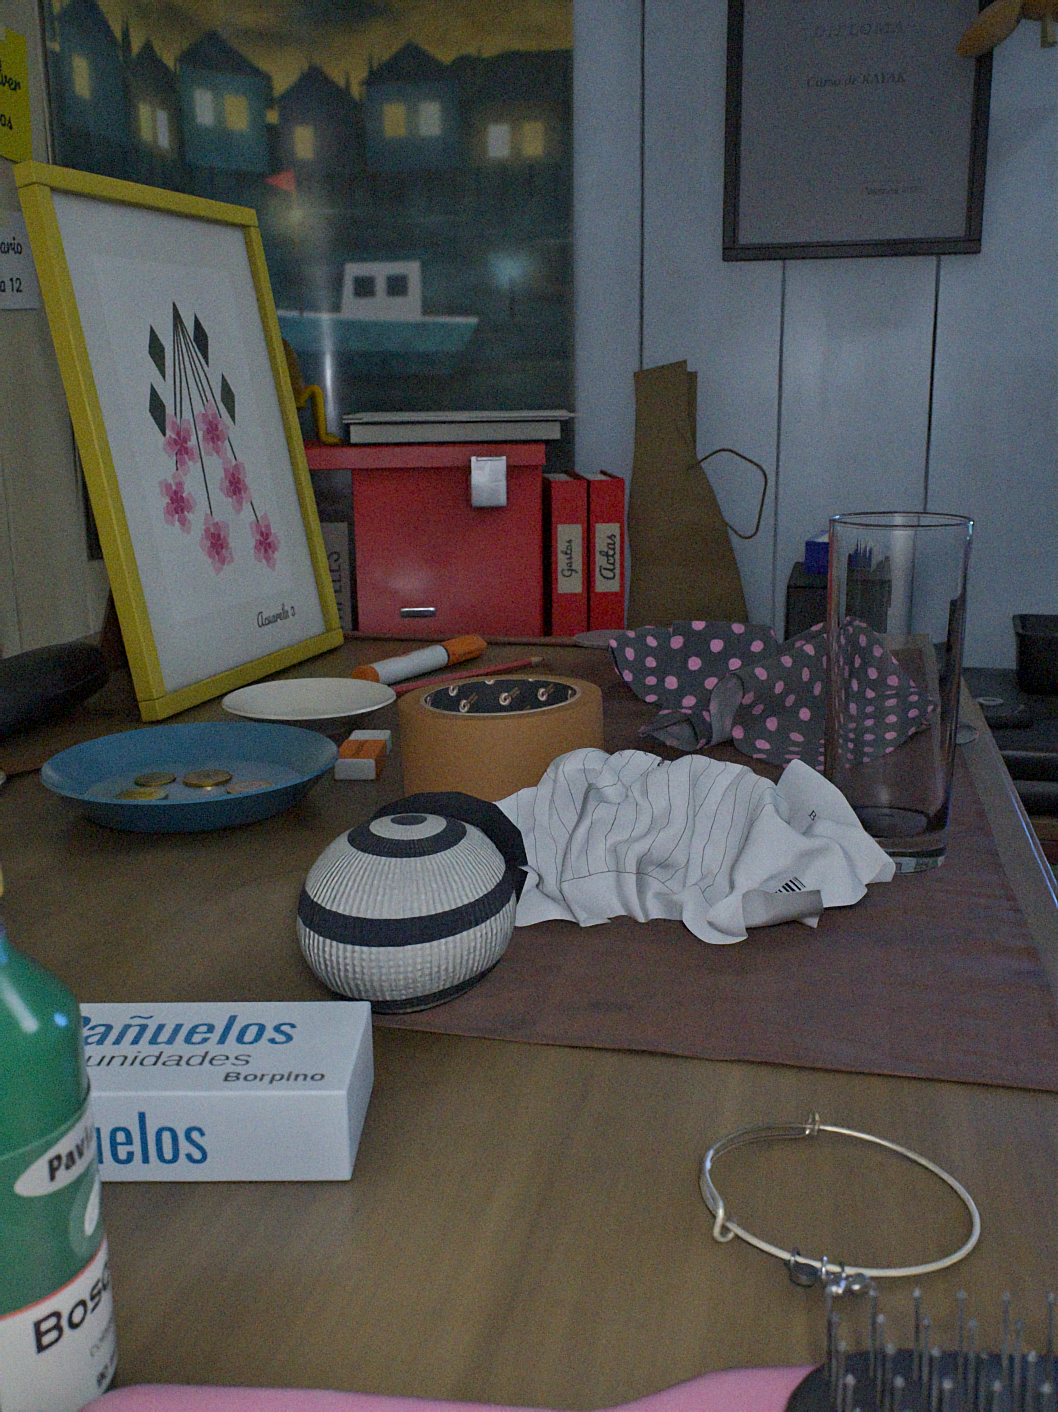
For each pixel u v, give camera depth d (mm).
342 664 992
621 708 843
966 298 1341
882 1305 300
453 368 1465
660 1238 325
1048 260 1317
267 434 994
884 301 1358
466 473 1275
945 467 1383
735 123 1333
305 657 997
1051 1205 335
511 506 1287
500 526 1290
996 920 506
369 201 1442
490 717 617
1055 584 1386
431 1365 284
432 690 678
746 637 814
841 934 497
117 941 503
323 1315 300
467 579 1299
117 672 975
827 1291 249
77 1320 257
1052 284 1321
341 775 701
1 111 1062
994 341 1345
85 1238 257
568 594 1311
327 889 422
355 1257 319
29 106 1099
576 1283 309
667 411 1393
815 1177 349
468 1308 301
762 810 496
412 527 1283
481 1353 287
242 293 982
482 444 1269
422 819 443
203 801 597
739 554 1450
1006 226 1318
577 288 1421
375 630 1302
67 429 1177
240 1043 369
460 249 1432
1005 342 1343
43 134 1124
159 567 851
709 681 809
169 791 670
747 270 1381
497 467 1259
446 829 442
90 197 823
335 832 621
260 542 968
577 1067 406
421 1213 336
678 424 1395
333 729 790
